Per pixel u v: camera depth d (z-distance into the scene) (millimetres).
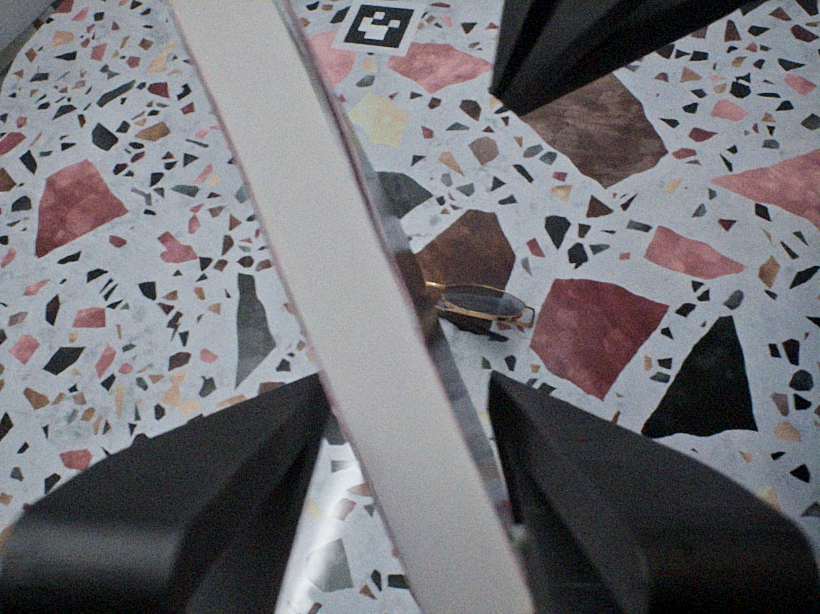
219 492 81
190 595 74
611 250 459
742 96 510
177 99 583
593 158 498
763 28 542
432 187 503
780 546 69
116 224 523
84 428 442
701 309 430
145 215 524
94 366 464
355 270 128
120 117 581
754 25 544
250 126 132
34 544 70
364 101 554
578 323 436
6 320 492
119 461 87
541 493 119
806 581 68
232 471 87
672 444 391
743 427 391
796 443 383
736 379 405
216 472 86
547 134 514
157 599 68
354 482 403
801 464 377
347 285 128
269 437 100
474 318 446
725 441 388
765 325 419
